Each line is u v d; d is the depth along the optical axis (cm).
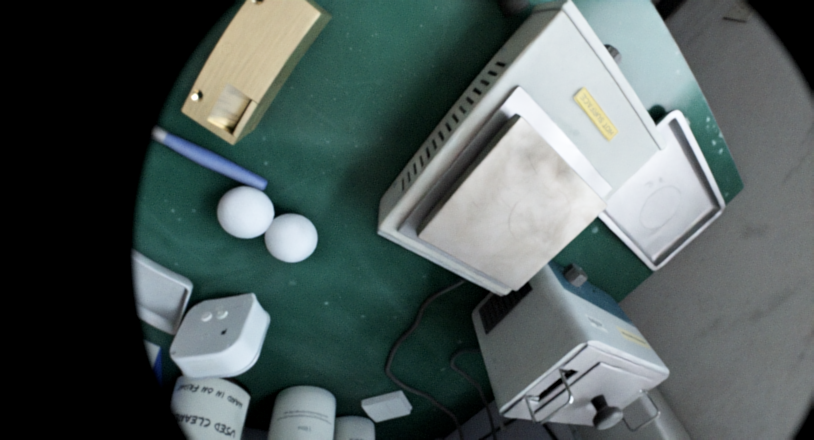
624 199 35.8
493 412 55.4
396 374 44.8
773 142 51.6
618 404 34.9
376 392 46.3
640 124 24.0
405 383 46.7
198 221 24.9
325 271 31.5
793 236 43.9
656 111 30.3
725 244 52.1
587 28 18.7
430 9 20.9
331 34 20.1
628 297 62.3
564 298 29.9
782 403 36.3
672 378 49.6
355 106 23.5
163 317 28.8
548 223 24.6
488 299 37.2
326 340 37.3
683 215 40.1
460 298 38.9
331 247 30.1
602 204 24.8
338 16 19.6
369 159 26.2
